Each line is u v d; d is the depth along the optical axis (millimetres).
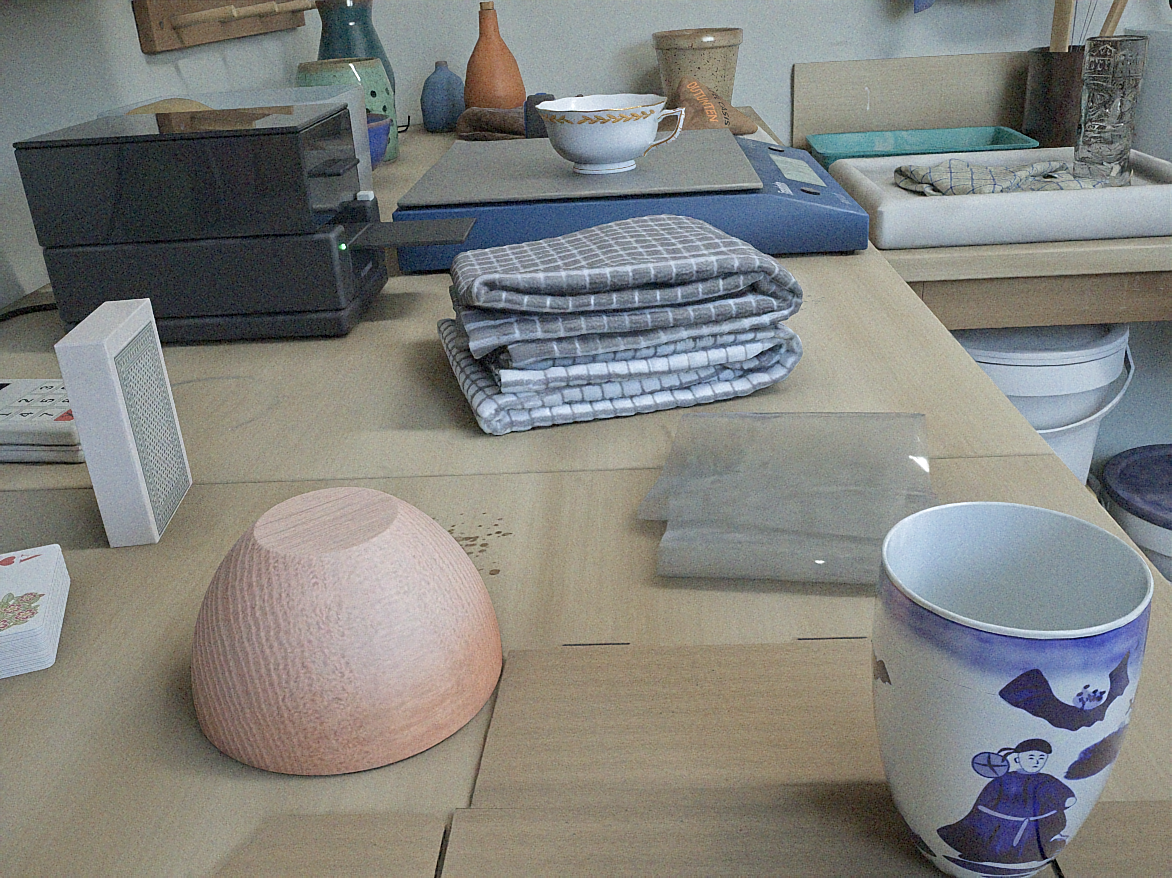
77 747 322
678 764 296
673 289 519
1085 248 1149
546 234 796
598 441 509
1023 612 263
